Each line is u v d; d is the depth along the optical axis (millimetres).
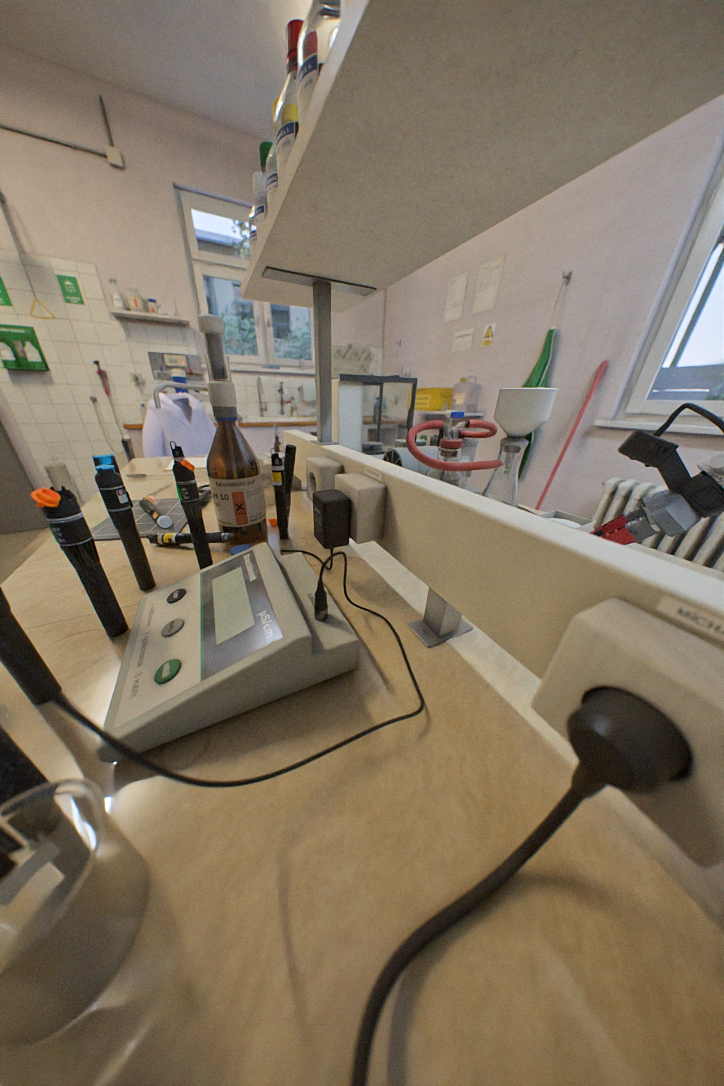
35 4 1474
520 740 235
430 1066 119
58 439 2480
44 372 2284
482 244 2054
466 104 186
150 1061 119
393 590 416
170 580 429
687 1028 128
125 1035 124
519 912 156
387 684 279
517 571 219
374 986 128
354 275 447
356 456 460
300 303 585
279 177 327
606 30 148
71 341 2277
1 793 157
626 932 151
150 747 218
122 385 2511
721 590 144
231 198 2339
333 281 465
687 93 176
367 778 209
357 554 511
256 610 278
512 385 2035
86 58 1707
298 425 2710
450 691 273
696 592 142
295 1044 123
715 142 1135
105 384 2423
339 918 153
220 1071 118
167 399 1826
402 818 190
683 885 166
